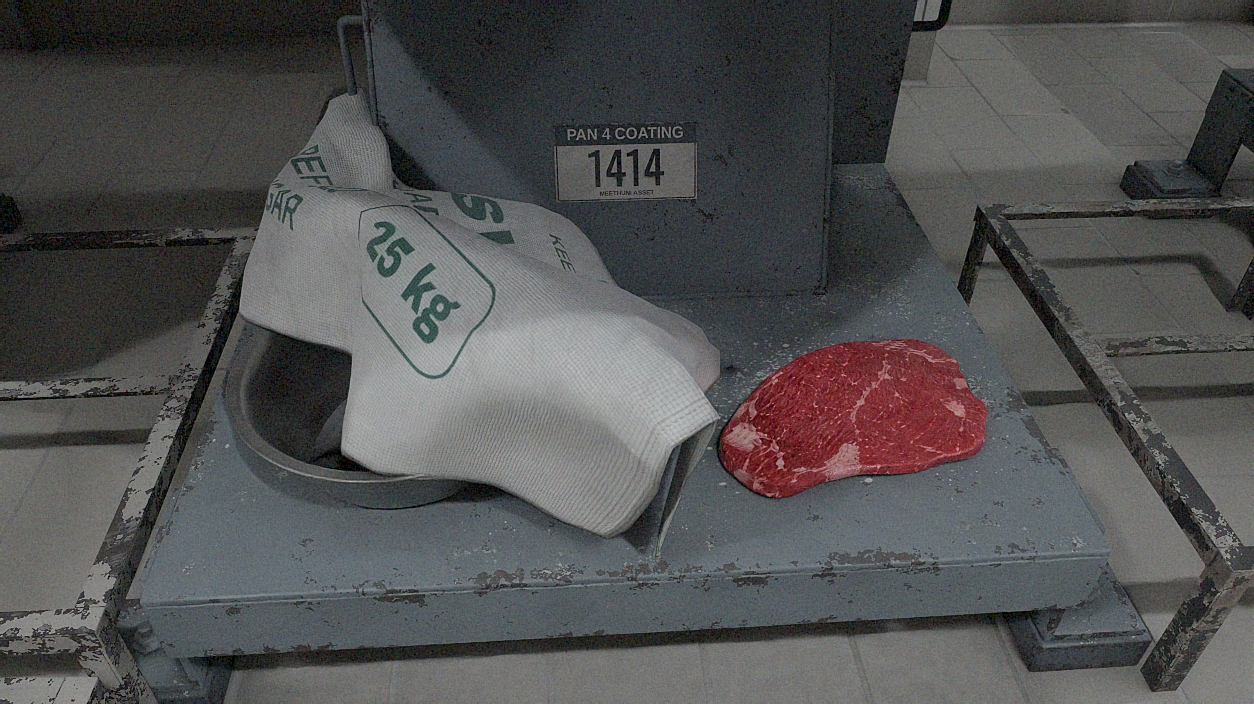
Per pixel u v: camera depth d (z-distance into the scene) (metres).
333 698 0.905
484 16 0.955
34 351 1.302
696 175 1.011
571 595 0.767
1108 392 0.964
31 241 1.164
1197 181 1.579
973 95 1.964
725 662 0.938
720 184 1.017
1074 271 1.470
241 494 0.821
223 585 0.748
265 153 1.747
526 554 0.774
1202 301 1.411
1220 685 0.921
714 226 1.030
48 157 1.731
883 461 0.833
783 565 0.767
